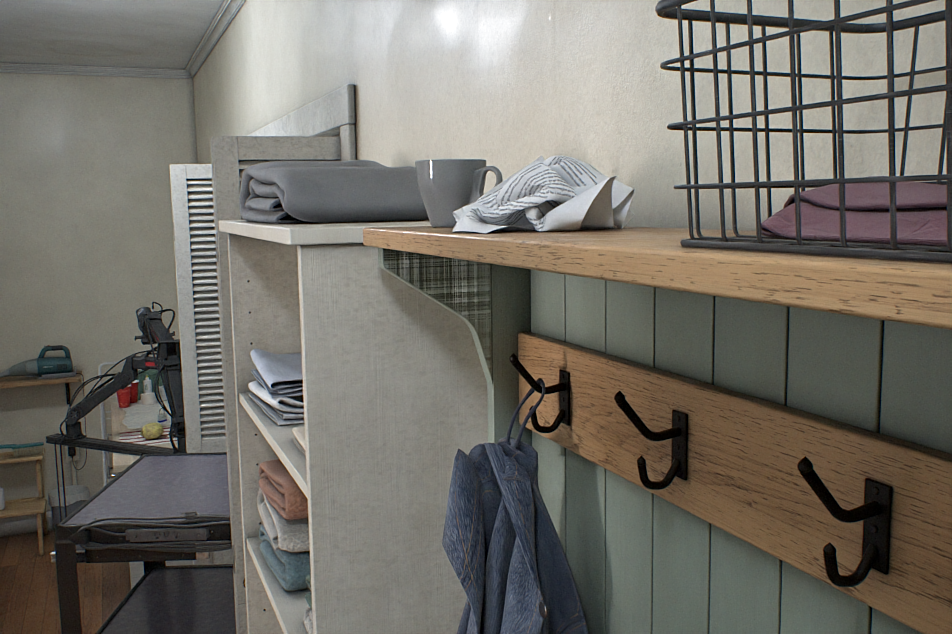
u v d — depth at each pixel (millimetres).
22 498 5187
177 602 2718
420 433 1239
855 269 375
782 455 703
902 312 353
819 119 714
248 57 3334
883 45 651
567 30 1082
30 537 5136
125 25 3941
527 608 990
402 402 1224
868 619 656
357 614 1234
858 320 646
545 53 1138
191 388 3376
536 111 1172
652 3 915
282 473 1701
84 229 5150
